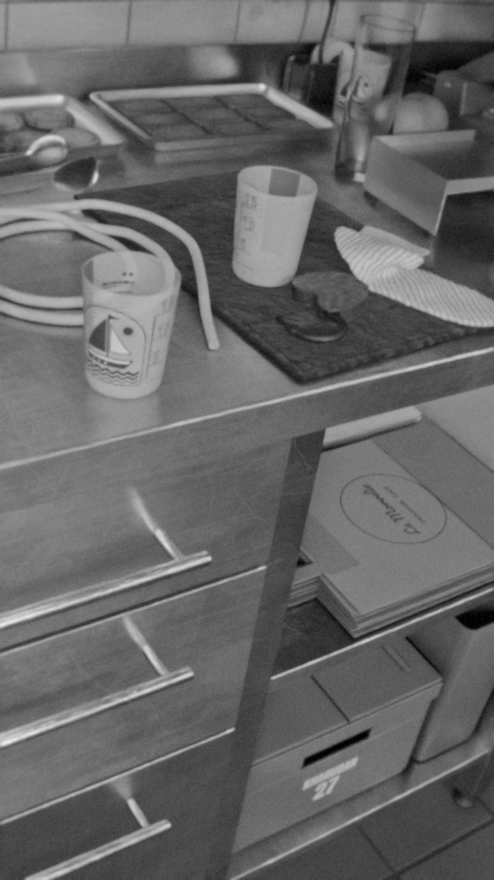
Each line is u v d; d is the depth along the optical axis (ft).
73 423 2.194
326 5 4.280
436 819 5.008
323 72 4.161
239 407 2.335
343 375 2.508
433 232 3.232
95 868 3.308
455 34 4.751
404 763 4.567
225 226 3.069
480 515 3.947
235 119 3.828
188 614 2.780
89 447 2.149
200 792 3.386
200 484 2.505
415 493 4.009
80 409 2.239
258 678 3.229
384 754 4.386
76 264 2.777
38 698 2.637
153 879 3.575
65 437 2.151
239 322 2.613
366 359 2.559
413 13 4.546
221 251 2.928
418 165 3.217
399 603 3.565
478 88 3.762
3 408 2.202
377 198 3.460
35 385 2.288
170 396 2.328
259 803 4.010
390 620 3.570
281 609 3.074
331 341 2.571
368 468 4.098
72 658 2.619
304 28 4.289
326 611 3.591
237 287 2.765
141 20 3.872
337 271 2.931
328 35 4.374
